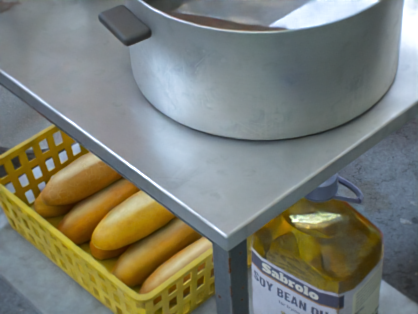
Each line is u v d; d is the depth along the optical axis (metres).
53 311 1.574
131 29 1.022
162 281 1.540
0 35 1.233
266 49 0.986
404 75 1.138
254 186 1.017
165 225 1.624
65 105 1.127
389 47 1.070
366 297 1.392
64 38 1.222
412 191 2.080
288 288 1.391
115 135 1.085
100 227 1.568
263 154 1.051
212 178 1.028
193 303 1.549
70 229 1.640
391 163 2.145
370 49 1.036
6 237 1.696
